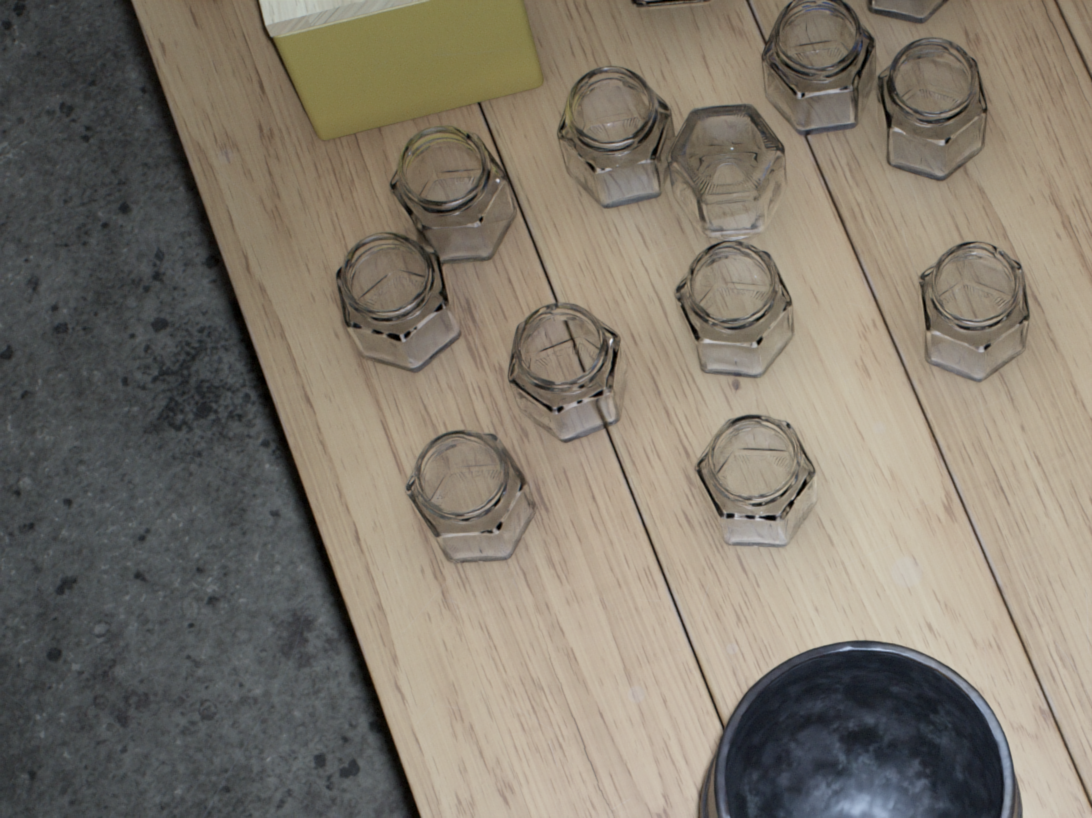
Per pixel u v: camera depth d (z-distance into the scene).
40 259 1.609
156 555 1.556
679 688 1.055
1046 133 1.125
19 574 1.552
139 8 1.139
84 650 1.539
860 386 1.092
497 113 1.126
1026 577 1.069
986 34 1.138
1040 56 1.135
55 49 1.649
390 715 1.051
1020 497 1.078
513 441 1.084
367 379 1.091
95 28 1.654
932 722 0.956
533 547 1.071
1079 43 1.137
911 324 1.100
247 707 1.530
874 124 1.125
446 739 1.048
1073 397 1.091
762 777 0.963
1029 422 1.087
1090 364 1.095
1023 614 1.064
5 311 1.599
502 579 1.067
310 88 1.078
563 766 1.045
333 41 1.049
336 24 1.038
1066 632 1.062
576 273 1.105
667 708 1.052
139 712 1.529
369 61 1.071
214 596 1.549
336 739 1.525
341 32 1.045
